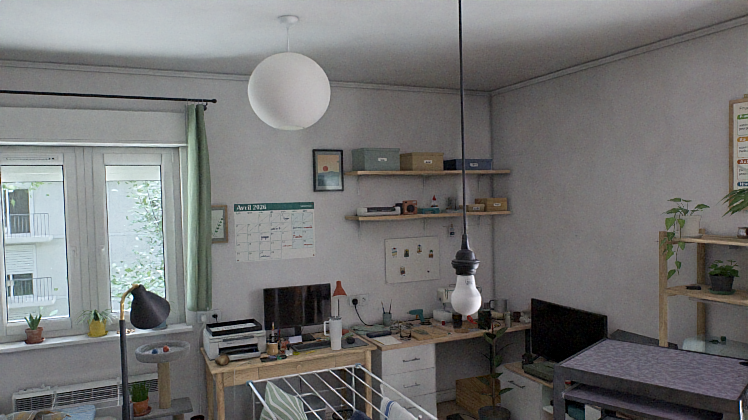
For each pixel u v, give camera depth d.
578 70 3.905
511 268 4.688
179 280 3.931
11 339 3.518
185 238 3.838
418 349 3.937
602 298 3.800
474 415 4.416
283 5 2.535
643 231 3.478
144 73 3.691
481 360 4.895
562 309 3.949
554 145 4.167
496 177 4.829
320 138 4.224
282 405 2.249
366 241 4.405
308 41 3.137
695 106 3.130
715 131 3.029
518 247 4.594
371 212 4.172
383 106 4.436
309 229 4.203
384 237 4.470
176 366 3.835
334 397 4.327
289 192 4.135
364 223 4.394
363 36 3.064
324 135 4.237
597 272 3.832
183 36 2.979
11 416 3.026
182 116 3.700
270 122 2.672
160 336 3.787
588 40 3.251
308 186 4.195
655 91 3.361
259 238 4.048
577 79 3.931
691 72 3.144
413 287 4.592
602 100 3.735
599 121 3.765
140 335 3.669
